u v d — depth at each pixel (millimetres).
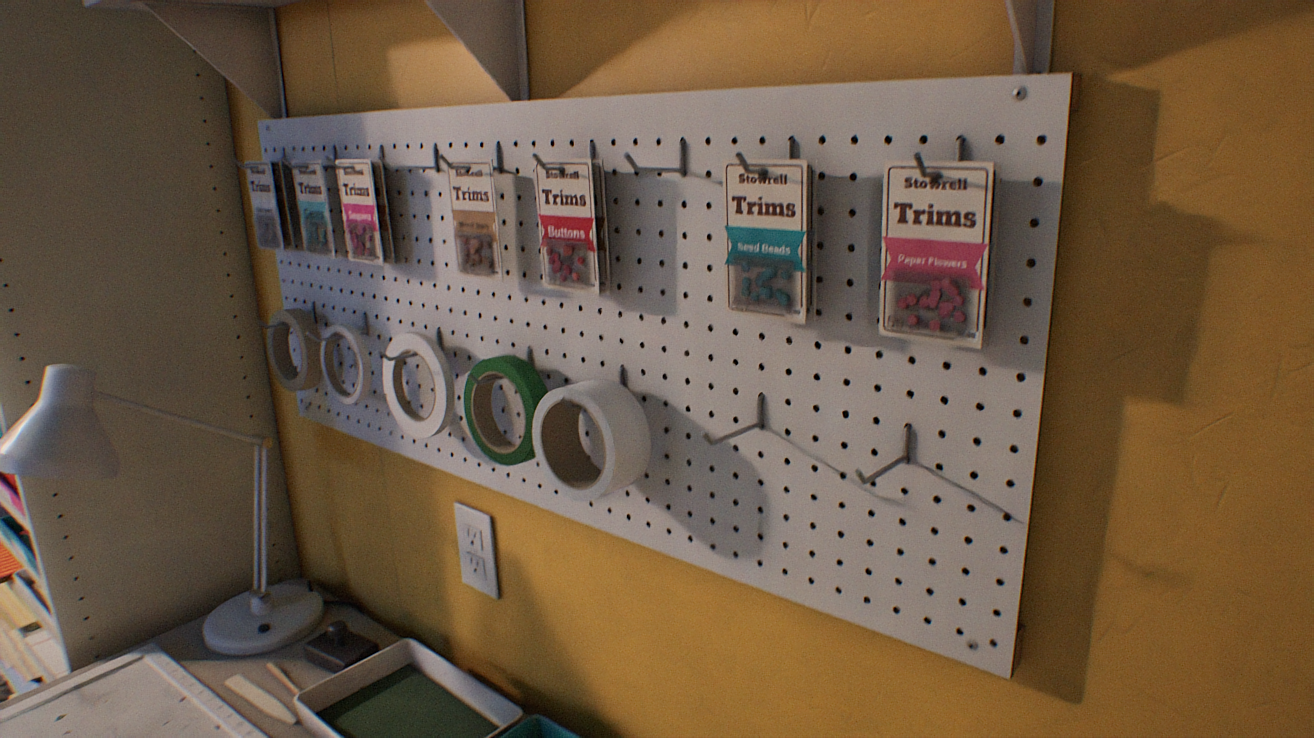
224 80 1202
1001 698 646
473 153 853
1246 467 503
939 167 518
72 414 953
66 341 1097
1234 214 478
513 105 800
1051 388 569
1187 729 560
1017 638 606
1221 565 524
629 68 735
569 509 886
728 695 836
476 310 908
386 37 942
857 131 588
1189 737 560
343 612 1270
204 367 1246
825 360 648
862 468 649
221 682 1107
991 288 530
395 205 960
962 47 554
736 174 614
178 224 1186
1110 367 542
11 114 1009
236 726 1004
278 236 1078
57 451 926
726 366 710
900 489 632
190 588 1278
